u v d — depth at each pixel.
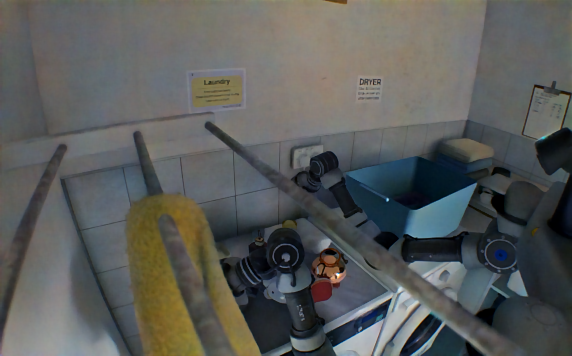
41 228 0.571
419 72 1.473
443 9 1.384
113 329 1.063
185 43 0.873
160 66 0.864
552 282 0.313
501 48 1.570
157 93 0.893
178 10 0.818
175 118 0.334
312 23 1.064
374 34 1.229
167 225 0.151
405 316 1.111
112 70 0.793
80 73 0.746
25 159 0.259
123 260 1.048
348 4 1.103
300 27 1.047
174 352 0.141
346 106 1.312
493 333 0.092
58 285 0.591
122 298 1.105
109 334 0.963
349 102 1.312
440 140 1.816
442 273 1.104
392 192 1.416
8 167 0.251
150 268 0.151
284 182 0.206
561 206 0.375
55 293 0.556
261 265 0.556
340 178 0.963
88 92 0.780
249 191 1.227
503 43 1.550
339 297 0.920
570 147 0.331
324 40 1.120
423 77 1.504
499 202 0.640
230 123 1.069
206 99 0.985
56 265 0.615
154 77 0.868
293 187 0.198
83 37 0.711
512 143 1.659
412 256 0.826
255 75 1.041
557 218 0.381
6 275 0.105
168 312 0.148
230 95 1.024
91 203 0.908
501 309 0.305
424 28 1.367
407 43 1.349
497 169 1.728
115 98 0.831
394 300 0.989
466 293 1.587
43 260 0.537
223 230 1.237
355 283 0.979
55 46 0.679
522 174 1.638
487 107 1.758
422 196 1.329
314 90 1.194
